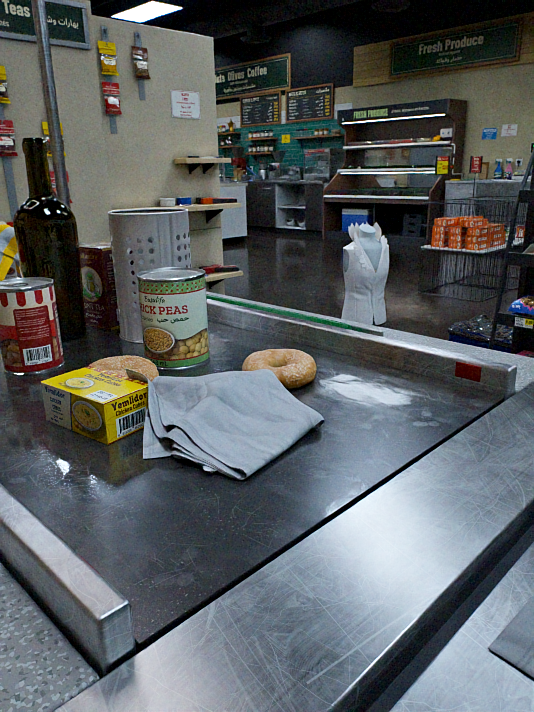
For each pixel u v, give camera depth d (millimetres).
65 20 2704
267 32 10063
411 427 541
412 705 264
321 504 420
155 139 3273
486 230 4741
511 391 613
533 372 677
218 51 11004
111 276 879
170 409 562
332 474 461
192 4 11117
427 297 4967
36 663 289
